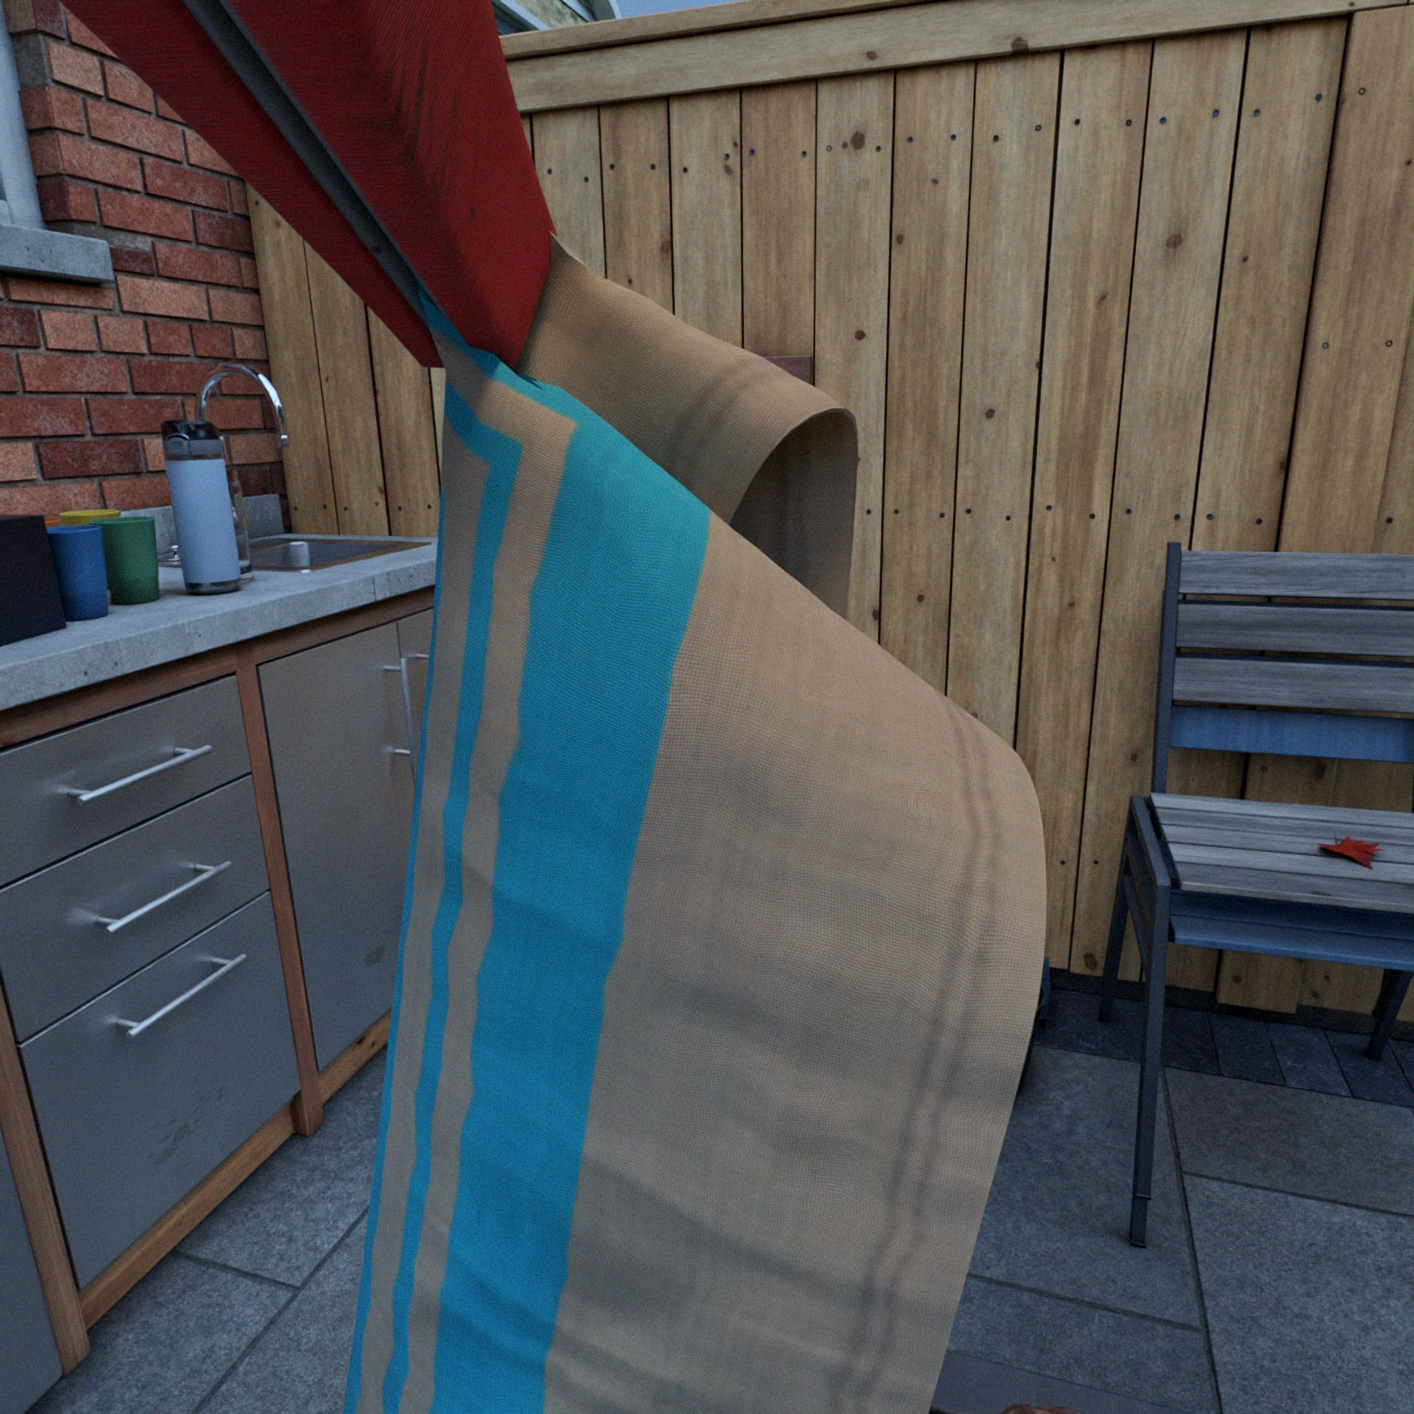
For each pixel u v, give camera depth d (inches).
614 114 74.28
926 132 68.22
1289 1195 60.34
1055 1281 54.72
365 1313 5.32
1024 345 69.91
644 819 3.86
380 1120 5.19
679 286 76.19
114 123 73.37
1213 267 65.24
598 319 4.31
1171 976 78.93
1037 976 3.78
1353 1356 50.10
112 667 48.55
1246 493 68.16
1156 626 72.27
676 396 4.30
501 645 3.97
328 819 66.10
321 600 62.37
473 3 3.23
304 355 87.96
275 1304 54.17
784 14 67.88
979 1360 18.66
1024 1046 3.76
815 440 4.73
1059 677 75.33
